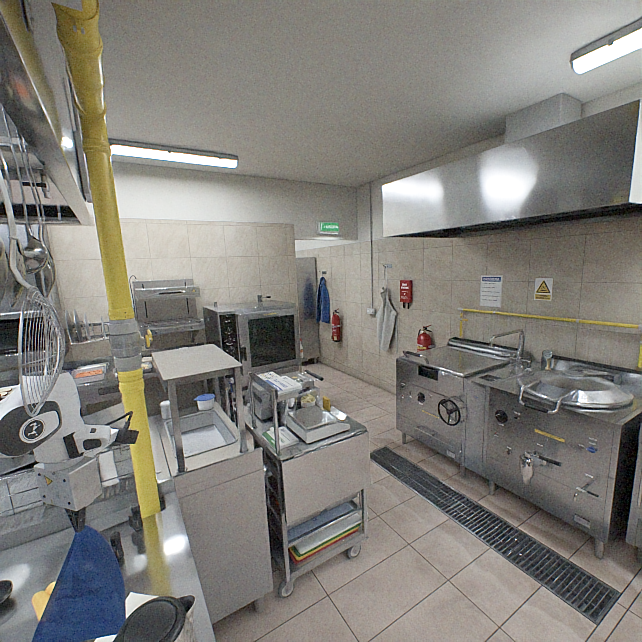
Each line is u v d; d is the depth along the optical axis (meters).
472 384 2.608
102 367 3.243
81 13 0.618
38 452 0.660
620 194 1.596
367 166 3.914
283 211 4.382
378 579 1.971
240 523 1.623
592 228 2.570
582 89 2.315
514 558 2.089
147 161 3.426
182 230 3.777
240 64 1.876
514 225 3.062
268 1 1.442
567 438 2.076
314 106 2.401
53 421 0.629
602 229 2.519
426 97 2.337
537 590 1.870
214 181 3.895
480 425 2.593
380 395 4.741
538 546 2.175
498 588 1.887
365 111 2.512
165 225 3.682
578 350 2.753
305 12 1.513
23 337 3.124
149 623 0.652
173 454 1.728
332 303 5.861
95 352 3.495
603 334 2.595
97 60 0.764
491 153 2.095
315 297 6.233
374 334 4.980
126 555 1.118
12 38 0.428
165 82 2.022
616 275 2.483
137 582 1.018
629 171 1.558
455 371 2.757
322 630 1.707
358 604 1.830
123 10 1.459
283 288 4.513
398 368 3.304
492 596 1.844
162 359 1.829
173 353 1.955
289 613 1.798
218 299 4.083
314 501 1.794
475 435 2.643
